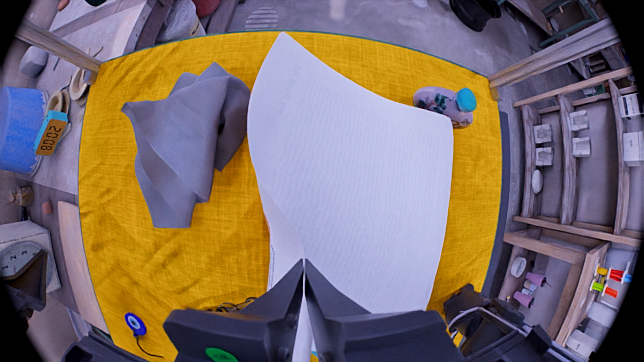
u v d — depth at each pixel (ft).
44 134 0.747
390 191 0.572
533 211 3.818
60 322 1.122
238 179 0.682
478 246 0.760
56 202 0.954
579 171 2.577
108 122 0.628
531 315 3.133
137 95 0.643
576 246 2.395
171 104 0.594
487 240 0.766
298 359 0.292
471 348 0.428
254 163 0.370
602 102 1.761
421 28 3.923
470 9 3.540
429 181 0.602
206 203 0.673
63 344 1.020
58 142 0.953
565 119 2.486
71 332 1.238
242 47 0.681
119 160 0.637
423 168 0.613
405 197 0.577
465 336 0.557
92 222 0.615
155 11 1.260
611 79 1.167
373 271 0.520
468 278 0.758
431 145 0.622
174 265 0.659
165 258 0.655
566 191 2.467
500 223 0.784
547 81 4.478
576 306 1.299
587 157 2.326
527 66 0.498
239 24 3.600
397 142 0.631
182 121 0.596
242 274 0.681
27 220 0.838
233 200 0.681
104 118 0.625
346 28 3.775
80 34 0.950
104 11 0.982
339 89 0.602
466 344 0.475
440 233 0.585
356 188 0.532
